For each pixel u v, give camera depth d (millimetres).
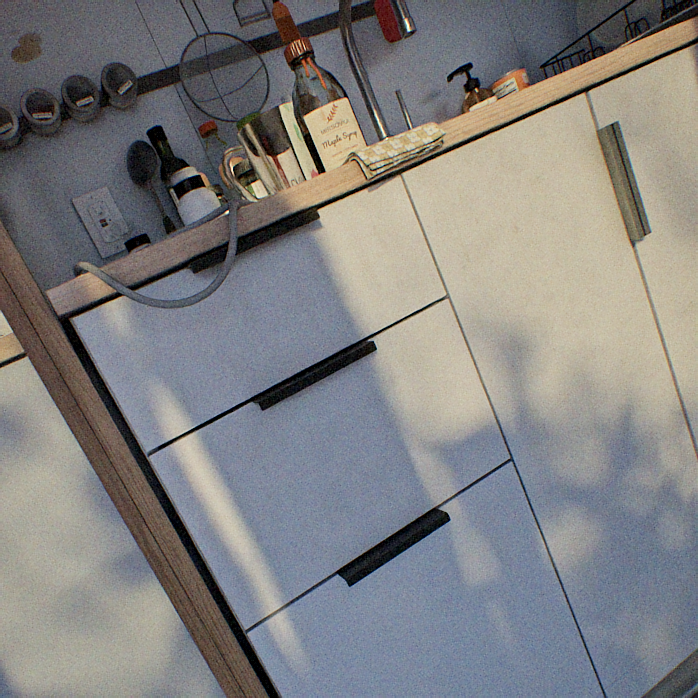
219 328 618
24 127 1043
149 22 1105
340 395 673
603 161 779
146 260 574
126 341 587
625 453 834
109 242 1104
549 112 743
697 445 884
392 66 1283
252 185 892
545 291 762
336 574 691
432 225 697
